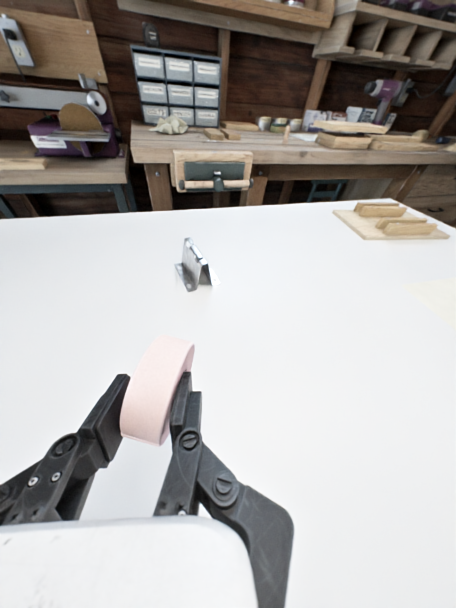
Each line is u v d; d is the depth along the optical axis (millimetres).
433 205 1305
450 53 1046
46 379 254
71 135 717
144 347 293
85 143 747
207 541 54
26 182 701
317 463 215
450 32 960
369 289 420
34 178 699
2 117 962
